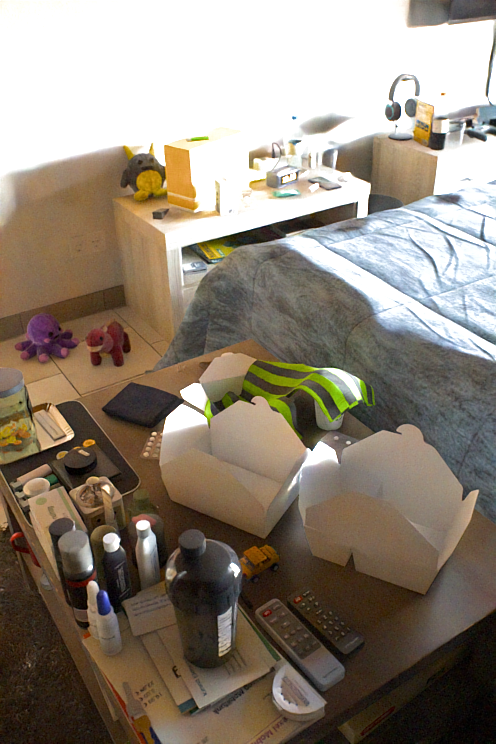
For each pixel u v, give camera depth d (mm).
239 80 2764
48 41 2324
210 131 2600
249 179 2801
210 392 1545
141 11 2442
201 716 929
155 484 1335
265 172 2905
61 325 2800
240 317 2024
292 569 1155
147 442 1440
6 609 1624
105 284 2852
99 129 2550
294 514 1260
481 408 1364
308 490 1155
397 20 3042
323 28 2862
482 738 1352
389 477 1222
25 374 2503
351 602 1097
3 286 2622
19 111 2374
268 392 1539
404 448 1181
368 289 1729
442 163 2936
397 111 3026
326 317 1681
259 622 1061
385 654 1019
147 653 1011
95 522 1190
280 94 2893
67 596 1085
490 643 1238
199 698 941
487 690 1289
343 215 2864
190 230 2412
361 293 1707
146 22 2468
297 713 911
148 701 949
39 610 1624
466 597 1100
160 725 920
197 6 2540
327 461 1219
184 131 2735
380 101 3193
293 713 913
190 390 1484
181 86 2645
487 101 3566
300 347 1796
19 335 2737
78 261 2741
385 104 3216
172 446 1276
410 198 3116
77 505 1191
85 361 2568
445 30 3210
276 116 2930
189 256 2728
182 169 2461
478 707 1313
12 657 1536
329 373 1430
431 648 1025
